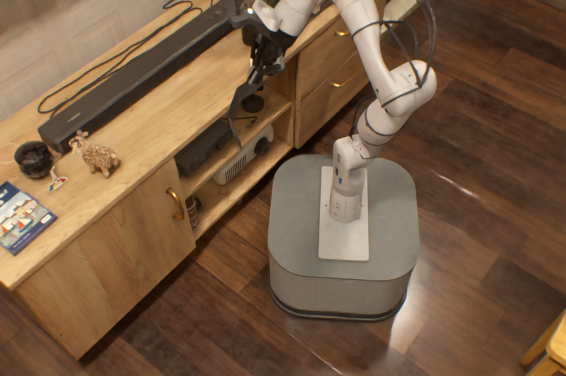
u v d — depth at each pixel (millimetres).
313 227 1785
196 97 1671
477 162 2314
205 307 1954
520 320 1918
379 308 1845
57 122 1530
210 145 1825
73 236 1411
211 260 2060
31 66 1651
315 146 2370
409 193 1858
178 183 1668
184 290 1992
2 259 1361
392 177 1897
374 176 1900
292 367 1831
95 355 1859
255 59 1315
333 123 2444
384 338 1885
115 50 1794
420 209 2183
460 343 1873
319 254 1717
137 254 1695
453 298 1967
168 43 1715
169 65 1682
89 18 1724
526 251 2073
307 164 1931
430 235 2115
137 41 1819
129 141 1574
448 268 2034
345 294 1771
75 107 1562
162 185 1607
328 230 1766
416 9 2894
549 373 1343
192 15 1893
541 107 2490
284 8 1210
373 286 1715
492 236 2110
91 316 1674
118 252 1609
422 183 2255
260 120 1969
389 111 1171
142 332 1903
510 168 2295
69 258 1447
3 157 1544
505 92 2545
